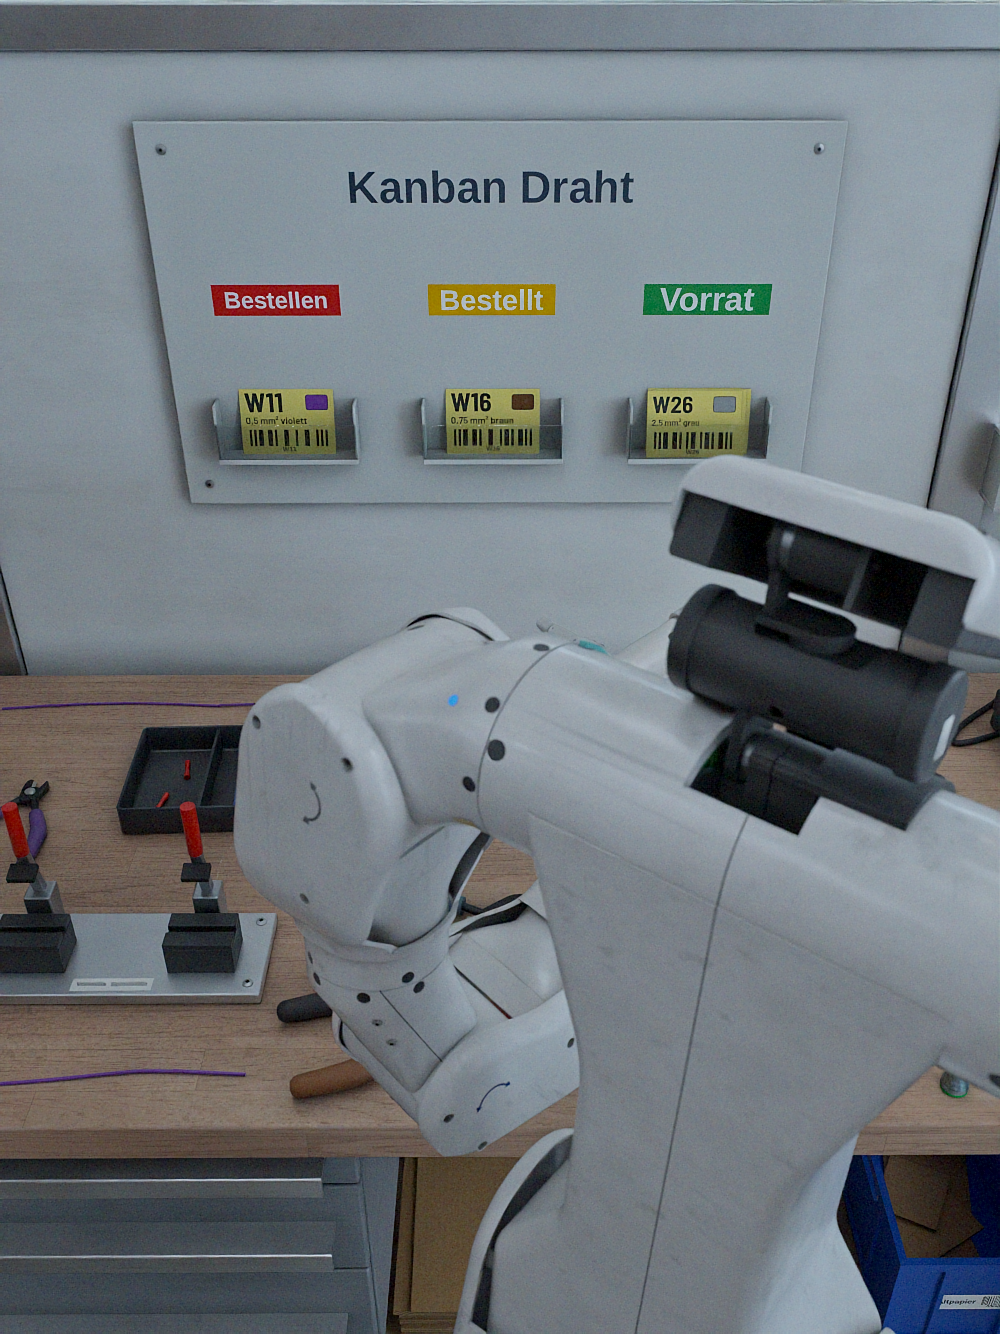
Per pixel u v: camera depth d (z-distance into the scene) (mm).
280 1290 1196
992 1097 1013
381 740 605
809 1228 601
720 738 533
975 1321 1507
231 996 1088
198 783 1343
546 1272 665
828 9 1148
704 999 529
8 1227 1130
